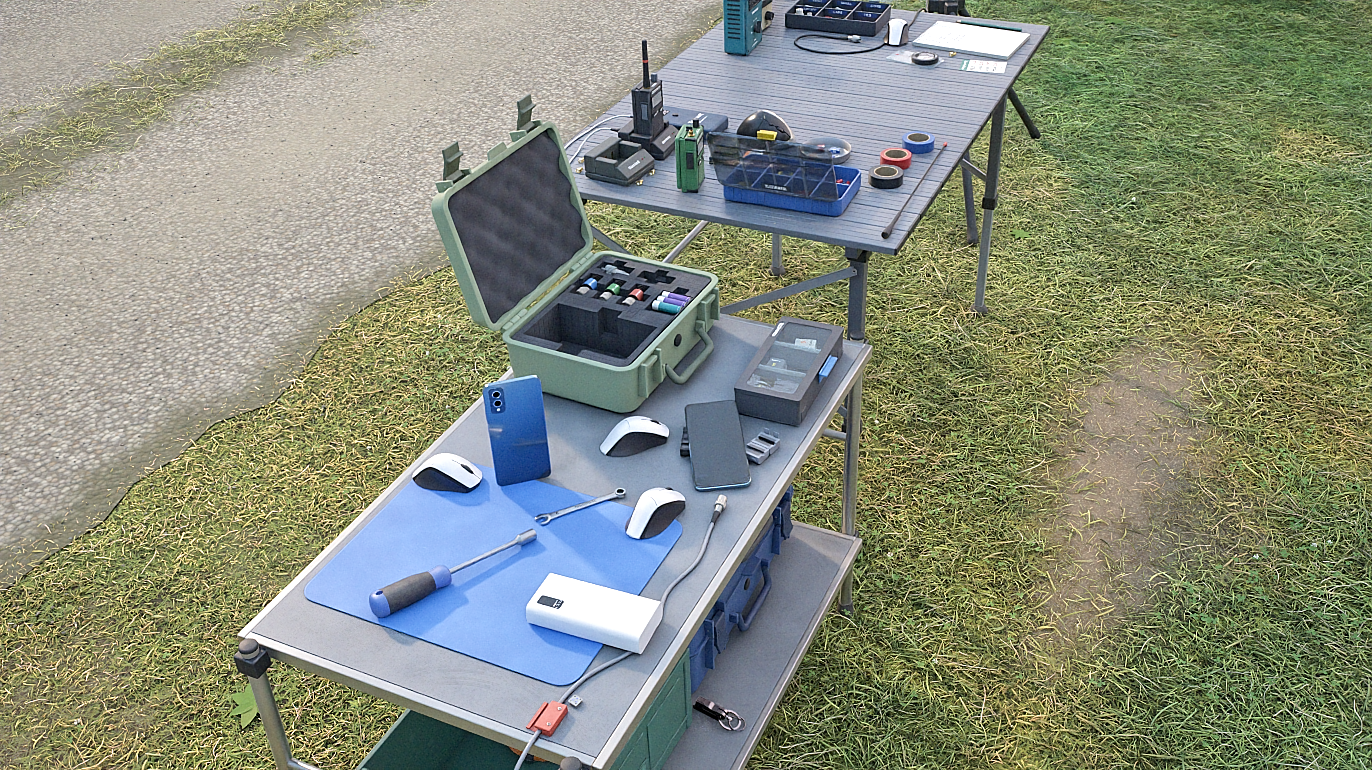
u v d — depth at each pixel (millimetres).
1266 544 2513
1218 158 3925
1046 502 2640
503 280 1969
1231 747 2117
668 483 1781
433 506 1756
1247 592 2408
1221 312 3204
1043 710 2196
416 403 3019
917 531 2558
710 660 1984
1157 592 2417
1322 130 4047
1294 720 2158
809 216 2158
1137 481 2684
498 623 1568
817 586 2178
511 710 1457
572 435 1881
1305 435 2786
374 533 1715
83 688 2323
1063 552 2515
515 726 1438
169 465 2860
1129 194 3721
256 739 2208
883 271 3431
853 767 2106
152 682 2328
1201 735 2130
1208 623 2336
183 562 2593
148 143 4333
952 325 3203
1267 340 3087
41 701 2301
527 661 1515
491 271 1942
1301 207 3635
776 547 2196
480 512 1742
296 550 2609
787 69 2710
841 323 3238
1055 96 4354
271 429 2958
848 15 2876
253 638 1566
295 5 5449
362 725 2227
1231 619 2349
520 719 1446
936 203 3744
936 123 2451
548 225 2059
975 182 3842
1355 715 2162
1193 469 2694
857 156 2345
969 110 2496
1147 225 3593
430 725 1835
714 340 2077
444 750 1887
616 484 1783
